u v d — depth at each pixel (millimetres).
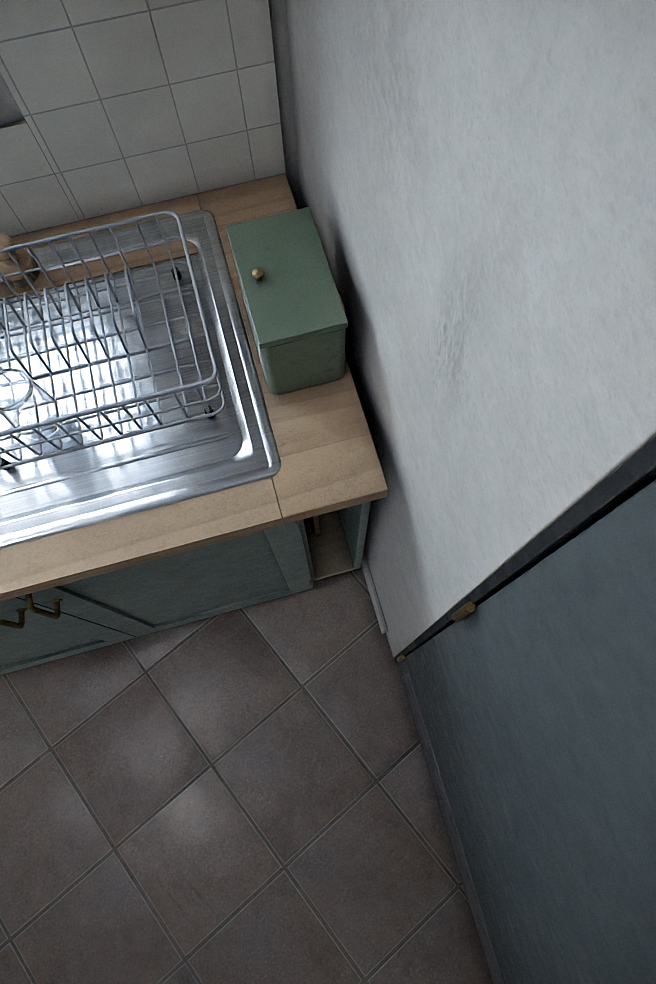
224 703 1669
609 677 414
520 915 922
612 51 250
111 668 1704
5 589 865
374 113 580
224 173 1055
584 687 460
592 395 334
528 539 481
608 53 253
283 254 853
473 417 532
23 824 1586
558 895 684
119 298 1019
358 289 862
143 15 798
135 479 918
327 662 1697
